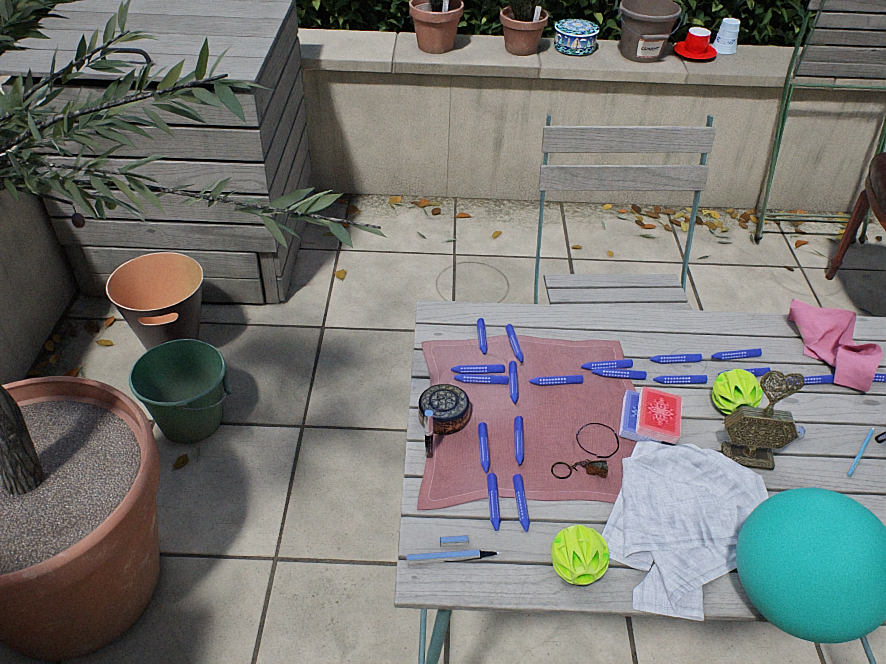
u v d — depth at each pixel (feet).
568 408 4.029
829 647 5.579
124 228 7.541
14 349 7.129
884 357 4.403
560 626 5.643
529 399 4.070
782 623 2.945
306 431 6.935
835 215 9.061
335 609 5.692
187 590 5.767
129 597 5.252
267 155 7.176
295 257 8.684
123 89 3.150
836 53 8.350
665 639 5.590
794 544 2.872
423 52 8.773
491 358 4.287
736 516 3.526
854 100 8.850
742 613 3.219
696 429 3.962
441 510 3.554
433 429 3.864
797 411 4.074
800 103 8.890
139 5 7.578
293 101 8.246
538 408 4.019
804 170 9.469
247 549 6.034
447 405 3.864
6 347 6.996
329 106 9.061
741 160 9.399
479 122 9.150
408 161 9.523
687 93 8.844
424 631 4.729
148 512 4.900
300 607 5.696
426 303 4.643
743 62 8.815
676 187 5.938
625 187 5.918
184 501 6.348
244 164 7.039
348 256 8.879
